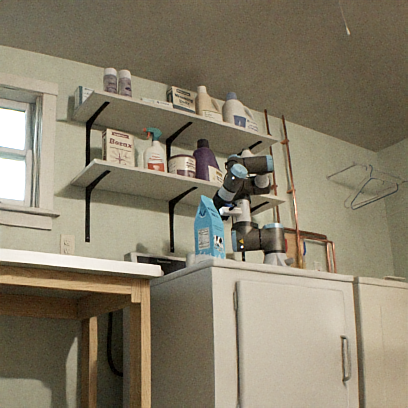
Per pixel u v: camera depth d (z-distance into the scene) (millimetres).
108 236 2525
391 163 3397
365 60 2464
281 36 2363
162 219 2661
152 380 2014
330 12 2136
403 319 2082
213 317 1699
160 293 2030
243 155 2742
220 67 2677
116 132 2459
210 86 2870
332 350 1840
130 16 2304
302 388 1747
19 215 2363
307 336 1803
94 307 2162
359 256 3202
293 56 2516
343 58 2476
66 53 2610
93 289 1822
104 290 1836
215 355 1672
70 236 2445
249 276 1793
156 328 2031
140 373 1827
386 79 2608
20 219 2361
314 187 3162
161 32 2413
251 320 1719
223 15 2253
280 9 2166
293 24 2261
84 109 2485
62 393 2276
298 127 3233
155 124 2614
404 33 2187
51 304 2299
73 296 2291
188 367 1797
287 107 3034
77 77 2661
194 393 1744
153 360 2025
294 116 3135
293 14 2189
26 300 2261
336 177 3276
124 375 2235
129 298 1883
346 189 3292
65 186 2497
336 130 3266
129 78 2570
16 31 2427
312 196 3136
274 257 2015
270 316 1754
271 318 1754
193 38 2445
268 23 2276
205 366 1705
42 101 2538
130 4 2220
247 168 1975
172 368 1892
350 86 2730
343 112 3026
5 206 2316
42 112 2520
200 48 2522
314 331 1822
